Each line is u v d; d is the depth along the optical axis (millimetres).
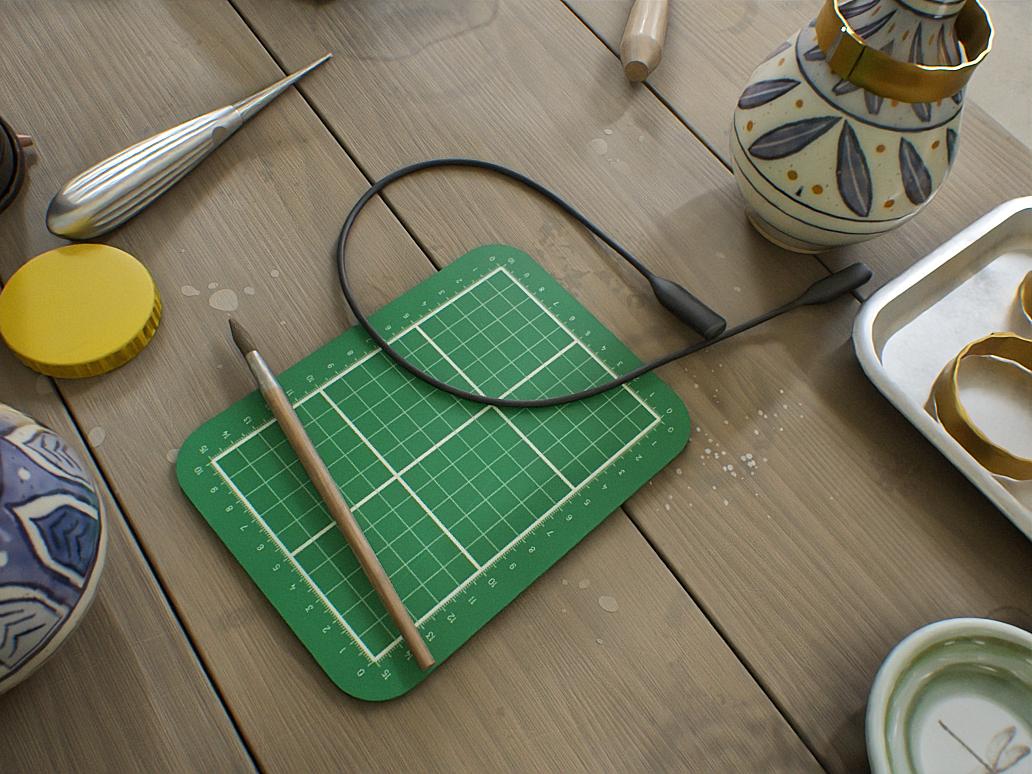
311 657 304
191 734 288
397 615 303
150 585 309
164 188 387
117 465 329
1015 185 456
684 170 435
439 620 311
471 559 323
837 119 340
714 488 352
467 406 353
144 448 333
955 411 365
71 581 250
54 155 396
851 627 331
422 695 302
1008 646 314
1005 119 1768
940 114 337
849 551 346
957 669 317
